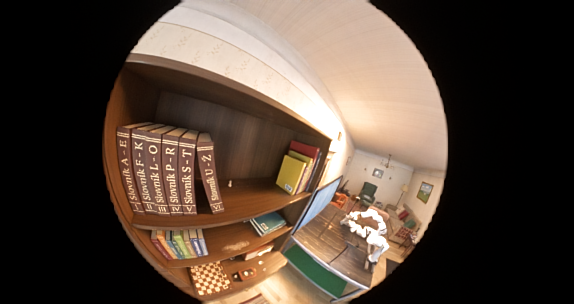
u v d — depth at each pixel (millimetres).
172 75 108
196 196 298
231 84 164
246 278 348
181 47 195
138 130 95
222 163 484
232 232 475
